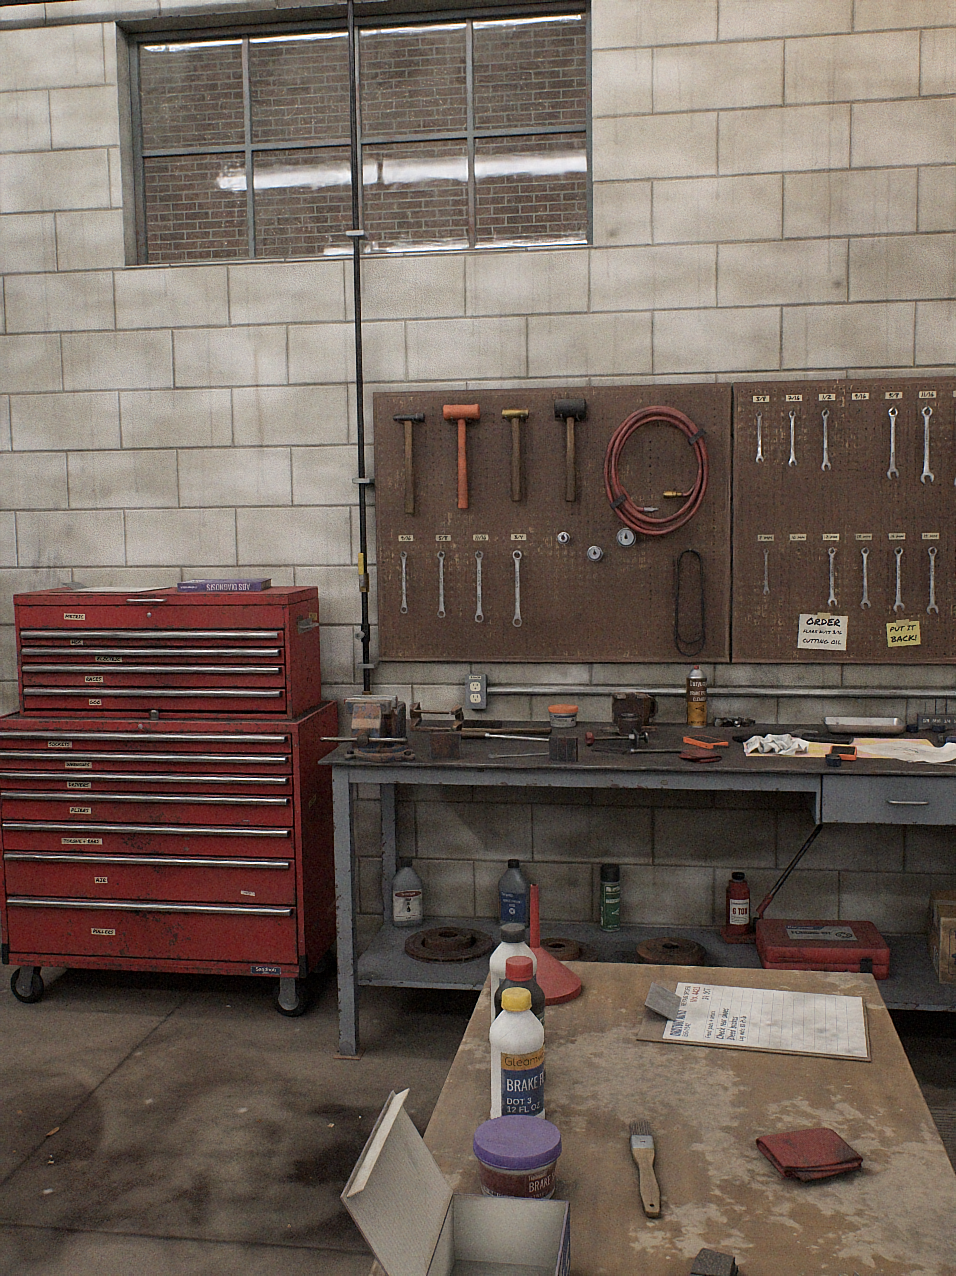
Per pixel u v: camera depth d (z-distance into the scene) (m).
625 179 4.042
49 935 4.085
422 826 4.369
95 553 4.447
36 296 4.381
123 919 4.039
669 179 4.025
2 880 4.091
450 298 4.166
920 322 3.952
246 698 4.001
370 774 3.653
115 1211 2.946
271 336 4.270
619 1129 1.550
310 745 4.014
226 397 4.315
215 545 4.377
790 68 3.932
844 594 4.050
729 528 4.083
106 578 4.450
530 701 4.270
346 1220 2.895
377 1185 1.146
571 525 4.159
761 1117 1.575
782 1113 1.585
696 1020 1.861
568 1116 1.585
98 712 4.085
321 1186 3.041
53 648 4.082
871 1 3.876
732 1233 1.326
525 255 4.115
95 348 4.369
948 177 3.896
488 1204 1.273
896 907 4.153
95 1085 3.593
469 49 4.183
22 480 4.460
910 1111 1.585
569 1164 1.470
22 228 4.363
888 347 3.974
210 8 4.185
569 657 4.206
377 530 4.259
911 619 4.026
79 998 4.235
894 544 4.010
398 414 4.159
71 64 4.277
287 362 4.274
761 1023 1.847
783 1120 1.567
